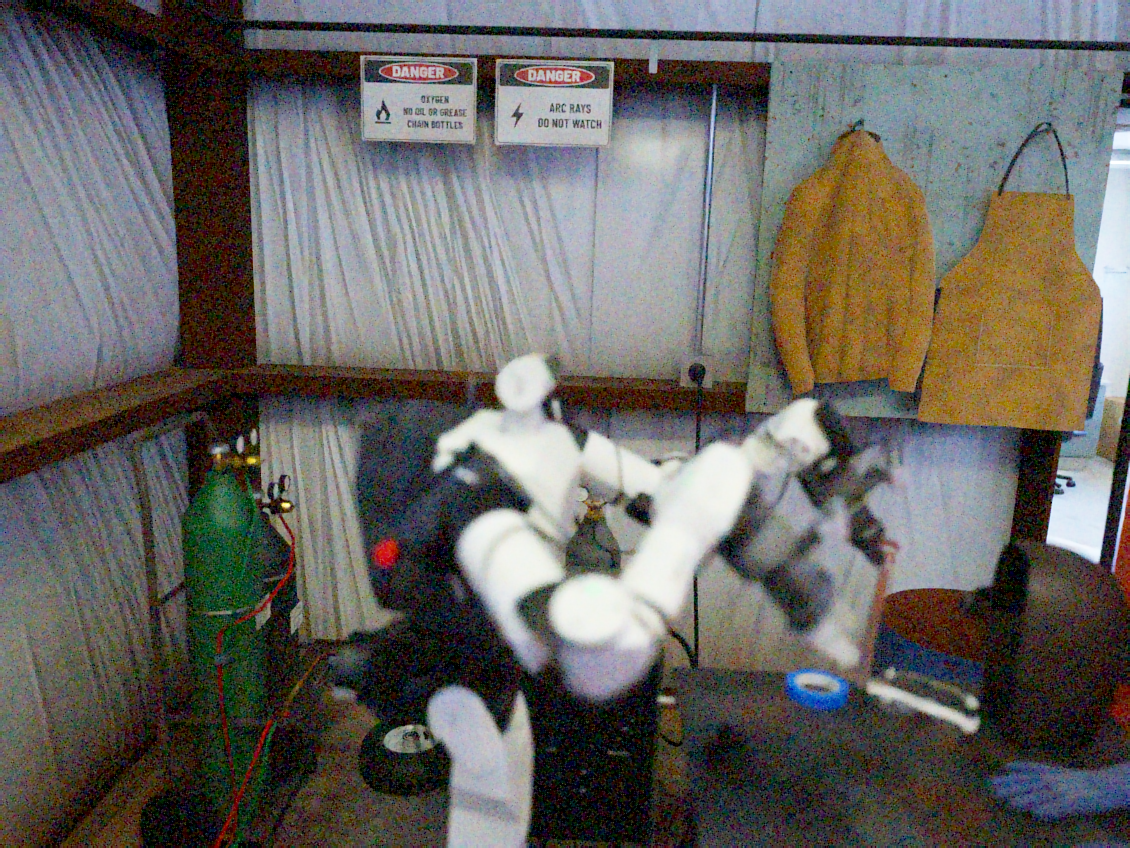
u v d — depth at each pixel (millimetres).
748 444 1467
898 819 1332
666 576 963
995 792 1380
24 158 2186
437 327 3142
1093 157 2718
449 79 2770
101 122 2507
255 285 3132
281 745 2702
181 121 2878
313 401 3225
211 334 3017
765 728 1573
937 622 3004
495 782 1359
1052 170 2731
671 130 2971
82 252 2444
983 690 1711
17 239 2173
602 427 3196
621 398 2953
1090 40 2863
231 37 2858
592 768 2279
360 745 3028
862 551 1479
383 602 1323
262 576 2436
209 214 2935
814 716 1619
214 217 2936
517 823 1396
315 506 3286
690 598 3296
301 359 3213
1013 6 2849
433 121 2798
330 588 3355
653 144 2979
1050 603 1466
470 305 3115
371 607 3366
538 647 938
